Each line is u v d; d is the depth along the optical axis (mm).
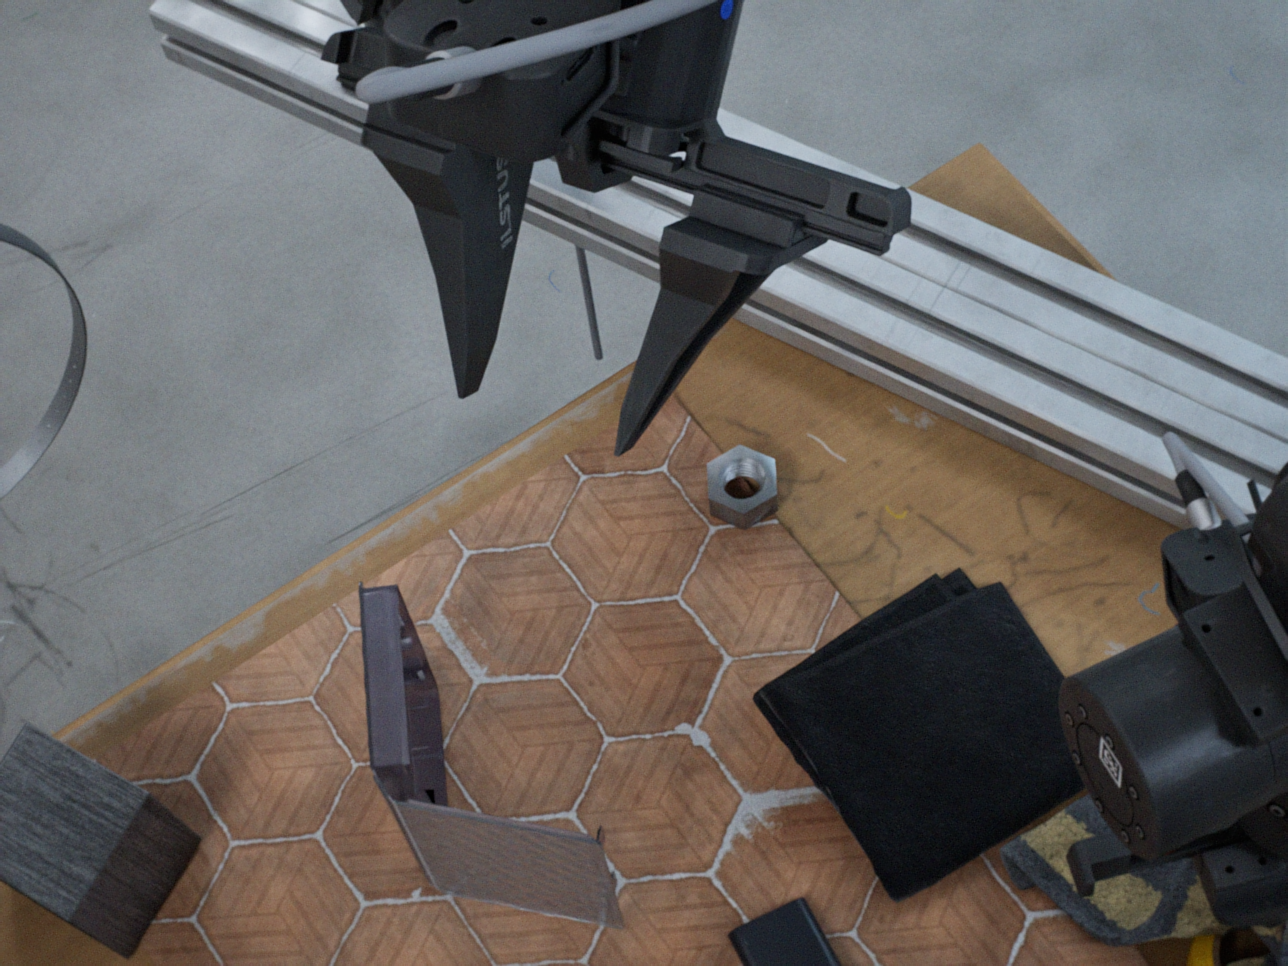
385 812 937
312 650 976
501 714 955
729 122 1050
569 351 2046
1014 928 892
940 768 918
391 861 926
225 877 928
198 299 2107
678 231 583
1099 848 759
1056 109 2137
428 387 2040
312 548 1969
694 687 954
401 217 2134
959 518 986
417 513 1008
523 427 2012
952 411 1001
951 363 978
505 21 525
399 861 926
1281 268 2032
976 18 2199
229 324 2090
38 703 1916
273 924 916
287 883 925
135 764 956
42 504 2012
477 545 995
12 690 1924
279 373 2060
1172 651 666
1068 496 987
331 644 977
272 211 2150
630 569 983
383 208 2141
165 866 911
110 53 2265
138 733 963
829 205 592
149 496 2007
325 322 2083
